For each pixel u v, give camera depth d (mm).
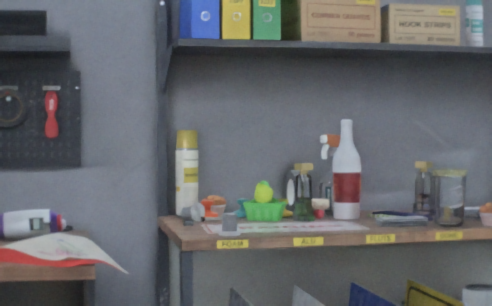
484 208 2200
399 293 2679
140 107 2523
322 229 2166
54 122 2415
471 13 2519
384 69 2684
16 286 2430
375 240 2091
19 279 1814
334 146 2492
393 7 2418
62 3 2466
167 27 2534
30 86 2437
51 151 2454
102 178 2504
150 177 2534
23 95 2433
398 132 2699
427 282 2699
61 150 2460
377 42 2408
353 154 2392
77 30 2477
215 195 2506
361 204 2678
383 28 2475
